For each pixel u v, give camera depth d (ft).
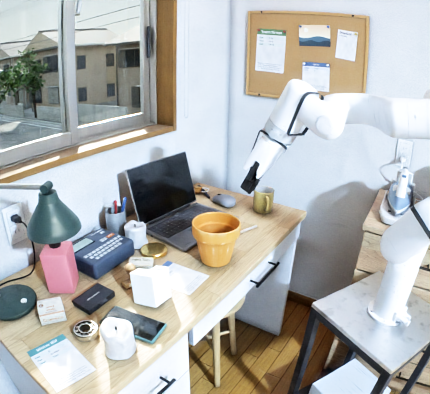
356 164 4.885
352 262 5.415
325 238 5.578
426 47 3.689
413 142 4.265
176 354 2.649
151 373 2.402
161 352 2.401
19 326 2.445
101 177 3.918
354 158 4.874
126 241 3.453
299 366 3.551
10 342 2.263
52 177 3.344
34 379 2.012
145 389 2.384
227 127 5.951
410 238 2.297
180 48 4.445
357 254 5.320
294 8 4.561
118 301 2.868
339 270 5.602
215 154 5.841
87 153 3.623
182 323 2.656
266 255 3.693
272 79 5.160
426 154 4.200
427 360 2.981
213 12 4.801
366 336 2.741
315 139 5.138
